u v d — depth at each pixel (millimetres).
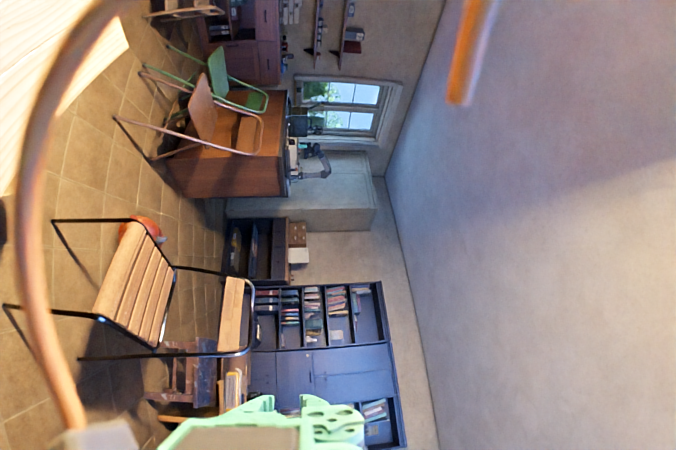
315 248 3833
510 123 1675
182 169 1791
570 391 1143
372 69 2952
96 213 1003
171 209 1826
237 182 2012
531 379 1463
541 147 1424
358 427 69
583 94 1061
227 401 1444
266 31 2056
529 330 1542
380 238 4075
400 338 3290
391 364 2816
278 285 3230
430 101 2867
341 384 2629
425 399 2895
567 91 1159
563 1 1003
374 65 2905
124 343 1140
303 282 3533
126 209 1255
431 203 3026
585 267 1150
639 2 611
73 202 847
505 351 1759
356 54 2761
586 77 1018
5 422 382
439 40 2480
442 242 2794
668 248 710
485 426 1861
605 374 949
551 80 1253
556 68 1196
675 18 491
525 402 1478
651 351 737
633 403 762
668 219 709
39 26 139
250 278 3112
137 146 1329
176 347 1390
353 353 2828
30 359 552
